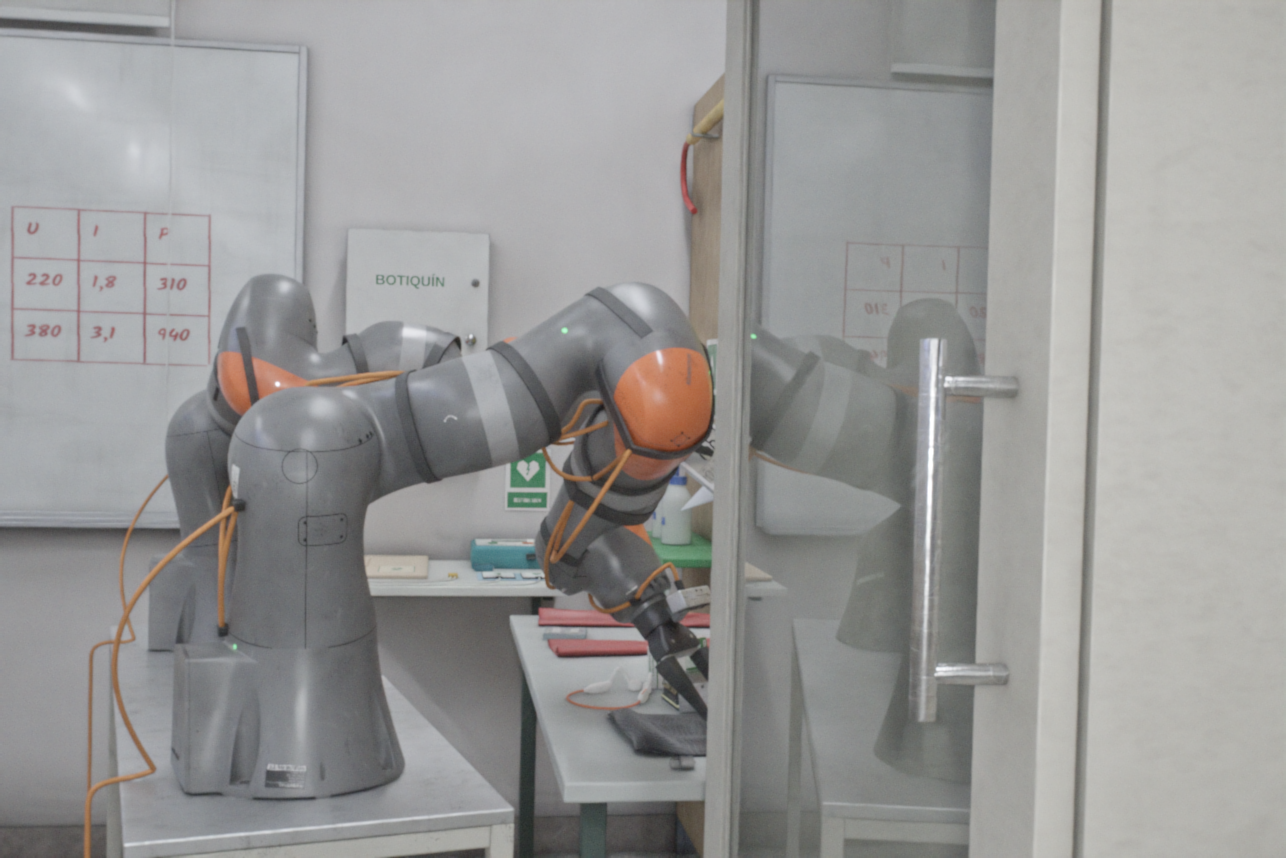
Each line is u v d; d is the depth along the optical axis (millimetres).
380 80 3598
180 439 2264
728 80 1227
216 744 1490
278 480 1464
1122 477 571
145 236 3502
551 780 3720
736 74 1194
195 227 3519
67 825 3539
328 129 3582
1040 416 579
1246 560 581
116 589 3539
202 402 2276
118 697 1477
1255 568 581
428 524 3651
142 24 3451
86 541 3524
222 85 3519
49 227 3467
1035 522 581
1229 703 581
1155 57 568
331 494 1479
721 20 3726
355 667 1535
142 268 3503
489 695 3689
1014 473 603
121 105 3484
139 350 3508
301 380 1920
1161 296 571
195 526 2274
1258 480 580
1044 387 575
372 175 3602
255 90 3531
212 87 3515
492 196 3650
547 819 3714
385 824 1410
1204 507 577
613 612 1917
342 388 1611
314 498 1471
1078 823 579
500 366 1567
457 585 3182
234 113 3525
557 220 3677
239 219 3535
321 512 1476
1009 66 618
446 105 3625
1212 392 576
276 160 3544
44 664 3518
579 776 1632
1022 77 604
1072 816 578
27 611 3508
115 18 3441
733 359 1184
